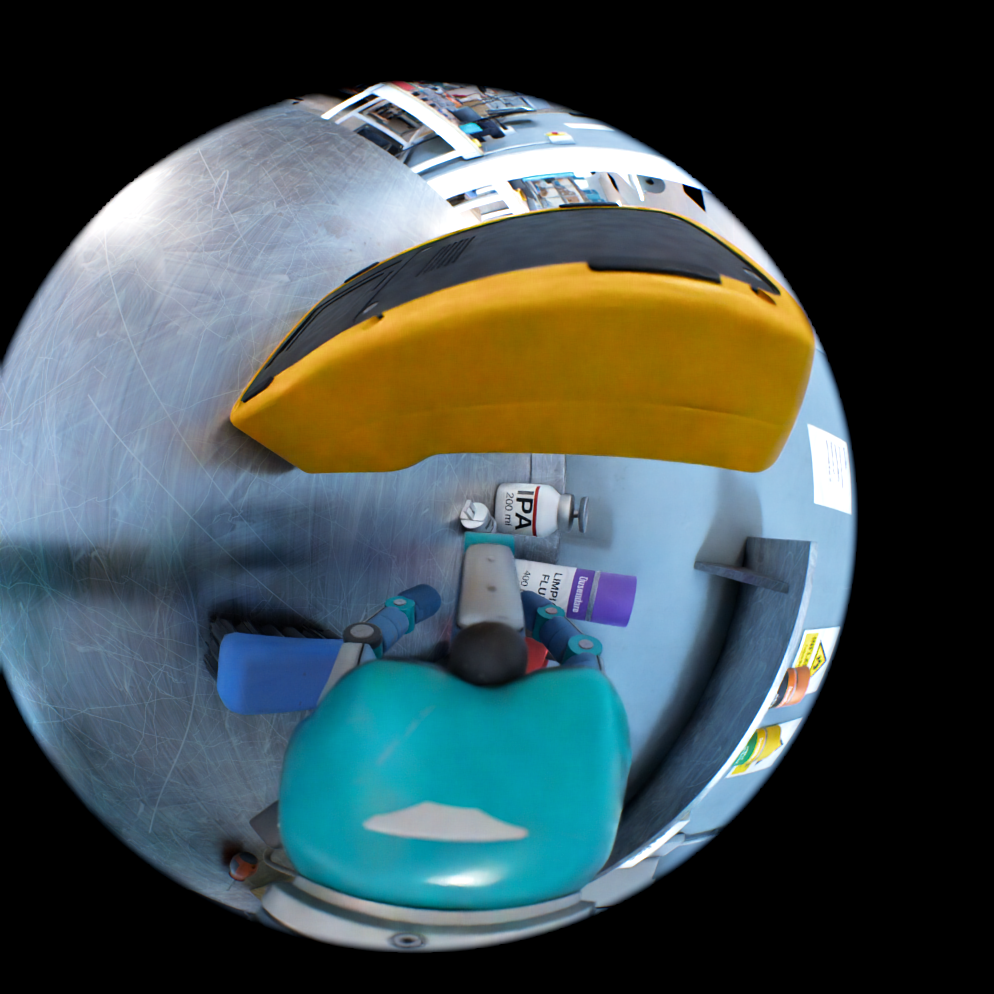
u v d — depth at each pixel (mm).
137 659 82
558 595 317
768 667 89
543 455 463
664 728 277
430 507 259
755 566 193
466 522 292
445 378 60
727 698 156
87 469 63
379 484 209
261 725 138
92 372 54
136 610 86
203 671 113
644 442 51
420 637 268
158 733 79
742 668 151
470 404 65
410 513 239
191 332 91
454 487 287
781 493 175
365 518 202
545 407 57
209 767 99
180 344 89
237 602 133
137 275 50
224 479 124
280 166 68
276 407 85
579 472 440
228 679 90
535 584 338
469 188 686
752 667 126
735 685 150
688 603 305
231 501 128
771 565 146
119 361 65
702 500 300
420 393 67
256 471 137
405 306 52
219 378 111
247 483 134
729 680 174
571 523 328
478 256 51
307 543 167
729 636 227
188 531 110
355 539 196
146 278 56
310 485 165
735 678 159
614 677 370
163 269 61
